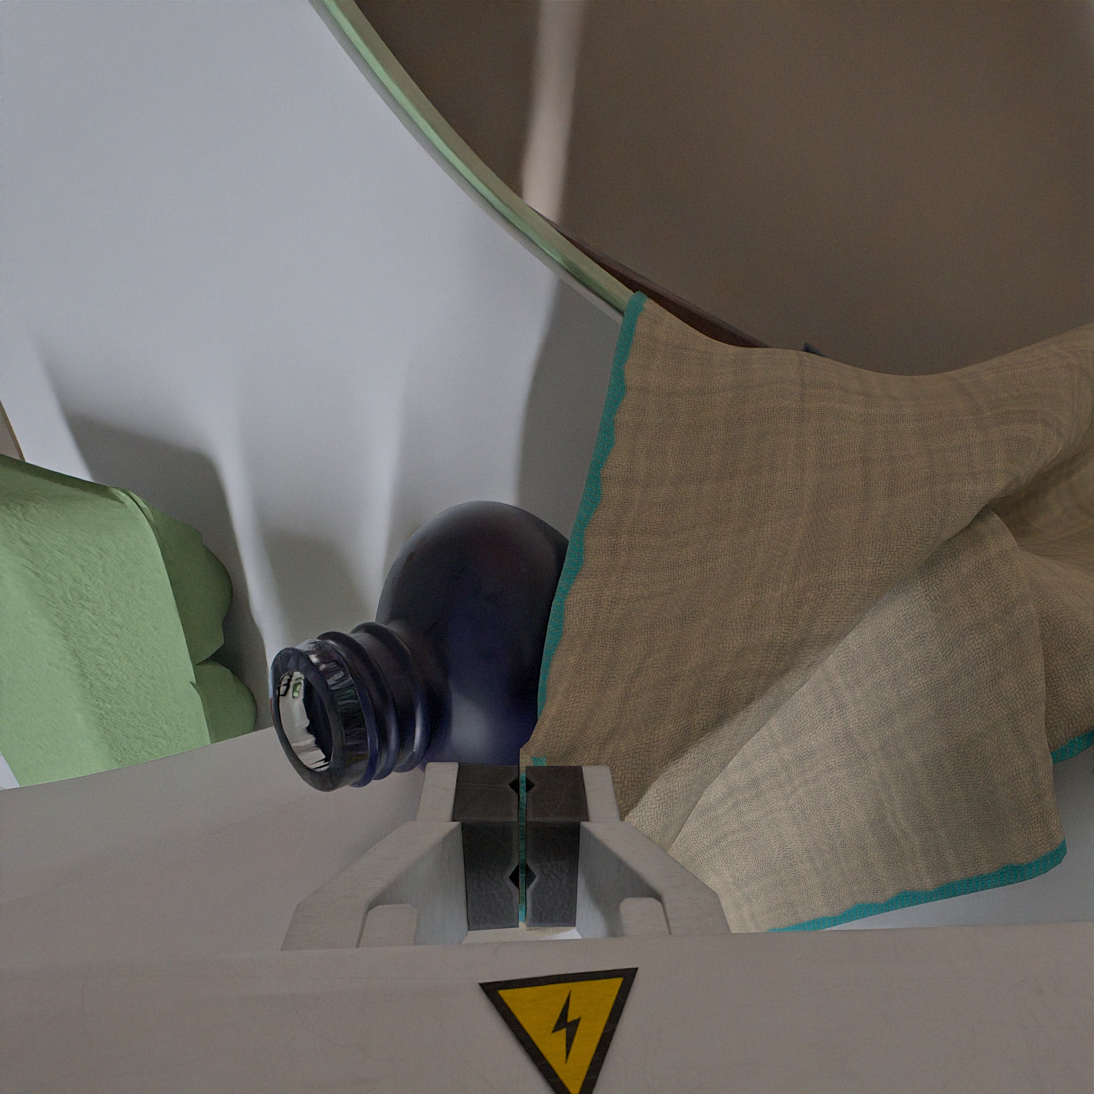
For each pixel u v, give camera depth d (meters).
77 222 0.265
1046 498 0.271
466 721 0.125
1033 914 0.157
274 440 0.251
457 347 0.194
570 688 0.116
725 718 0.119
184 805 0.195
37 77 0.250
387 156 0.189
